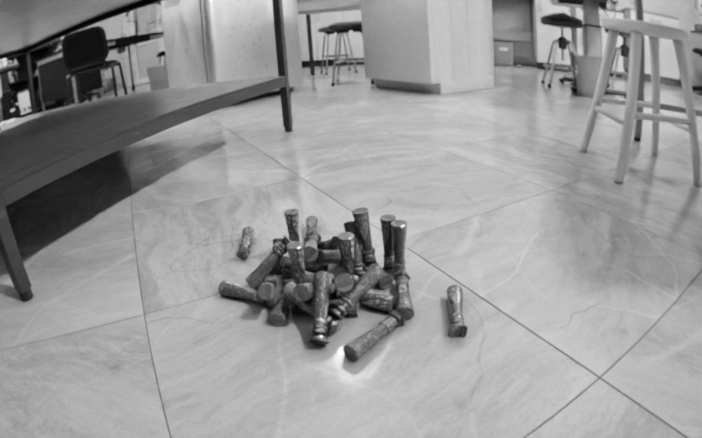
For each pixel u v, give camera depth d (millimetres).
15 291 686
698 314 484
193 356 535
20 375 468
